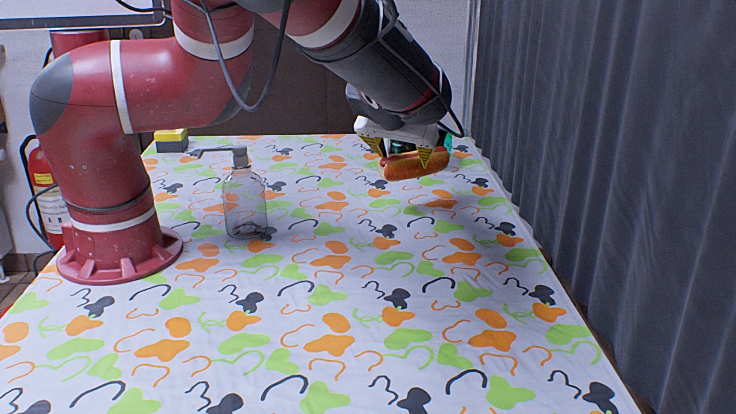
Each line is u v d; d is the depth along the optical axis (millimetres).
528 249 1104
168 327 891
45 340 864
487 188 1360
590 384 780
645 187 741
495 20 1410
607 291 848
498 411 737
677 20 662
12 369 808
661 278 700
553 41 1041
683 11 649
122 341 862
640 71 738
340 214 1238
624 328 793
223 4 741
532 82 1158
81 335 874
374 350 842
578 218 958
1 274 2509
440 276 1019
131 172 993
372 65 665
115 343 858
